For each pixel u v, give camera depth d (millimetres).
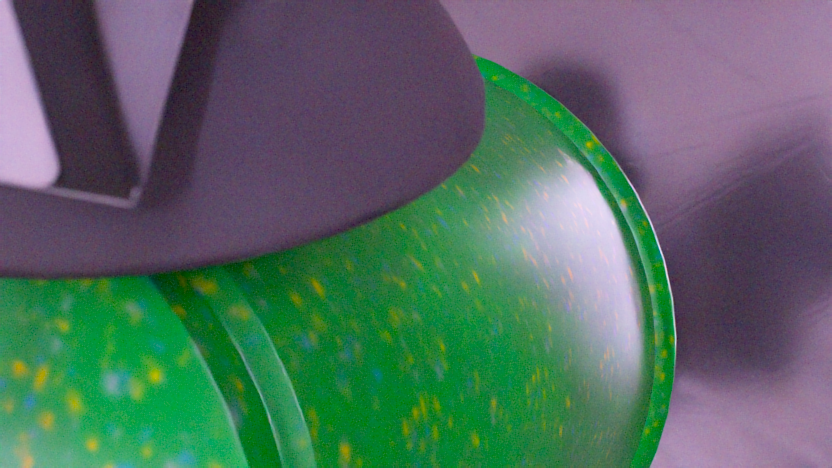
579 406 122
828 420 158
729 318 161
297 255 78
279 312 72
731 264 161
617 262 147
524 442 105
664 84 162
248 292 70
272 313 71
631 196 160
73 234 55
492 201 116
